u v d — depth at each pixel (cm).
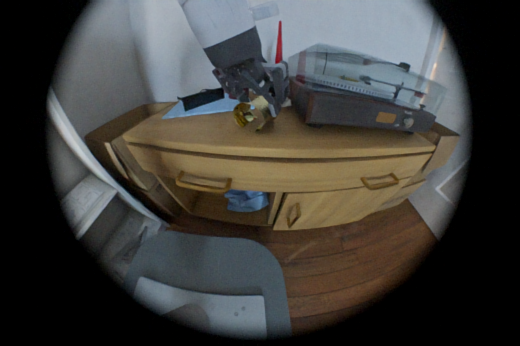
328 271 29.8
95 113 29.8
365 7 29.6
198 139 19.4
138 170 31.0
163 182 30.6
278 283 16.8
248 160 18.5
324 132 21.9
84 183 20.1
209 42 10.2
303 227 38.9
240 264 21.1
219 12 7.8
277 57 36.2
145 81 55.3
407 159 16.8
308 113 19.3
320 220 34.1
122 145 26.1
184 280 15.2
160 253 19.5
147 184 35.7
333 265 31.5
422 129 16.8
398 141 18.3
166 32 41.5
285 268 33.8
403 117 16.5
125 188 43.1
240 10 8.5
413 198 44.2
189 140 19.0
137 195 43.3
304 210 28.2
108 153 24.0
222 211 47.3
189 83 56.2
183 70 52.5
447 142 18.5
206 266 19.6
